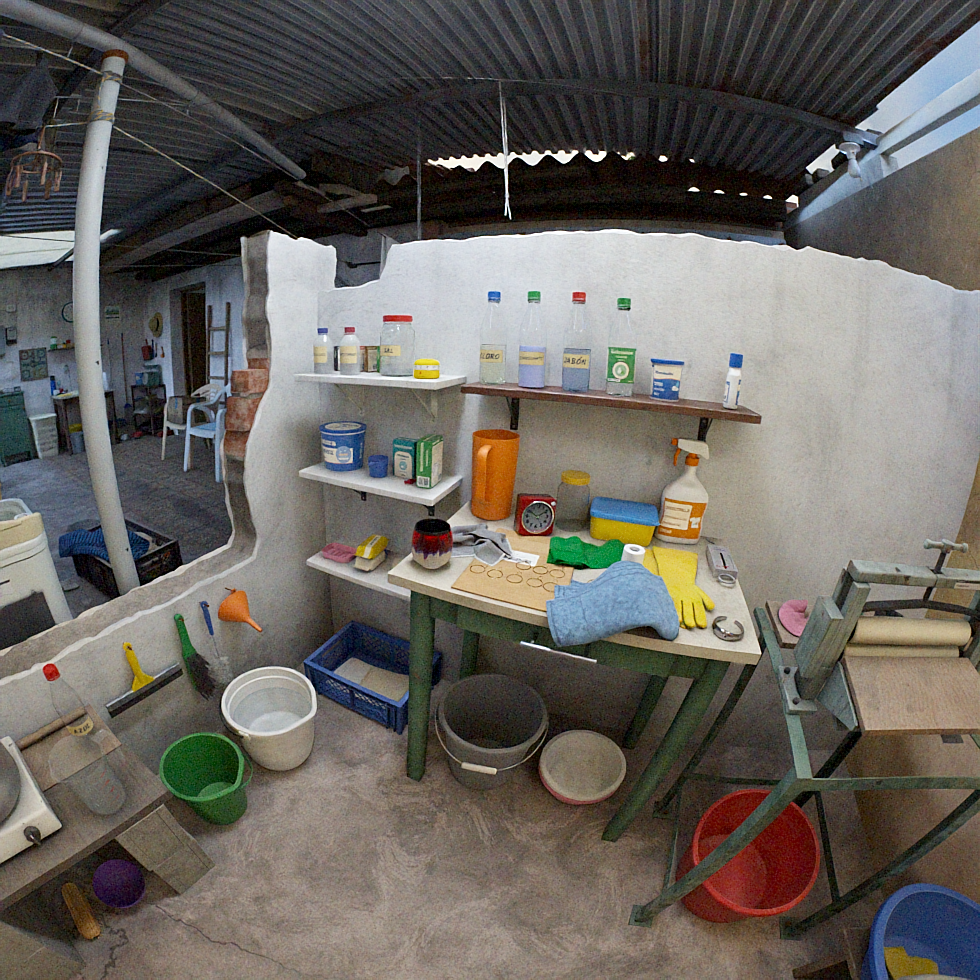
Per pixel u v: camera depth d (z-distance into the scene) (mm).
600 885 576
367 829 826
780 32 498
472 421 1187
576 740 1014
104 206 2645
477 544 937
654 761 636
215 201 2918
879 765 440
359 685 1234
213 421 4046
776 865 400
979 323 356
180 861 556
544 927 491
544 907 549
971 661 197
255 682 1139
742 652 492
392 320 1087
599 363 979
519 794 922
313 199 2699
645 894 508
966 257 385
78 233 847
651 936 384
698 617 591
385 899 612
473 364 1151
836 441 685
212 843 713
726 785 757
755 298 745
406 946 477
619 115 1534
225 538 2545
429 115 1881
